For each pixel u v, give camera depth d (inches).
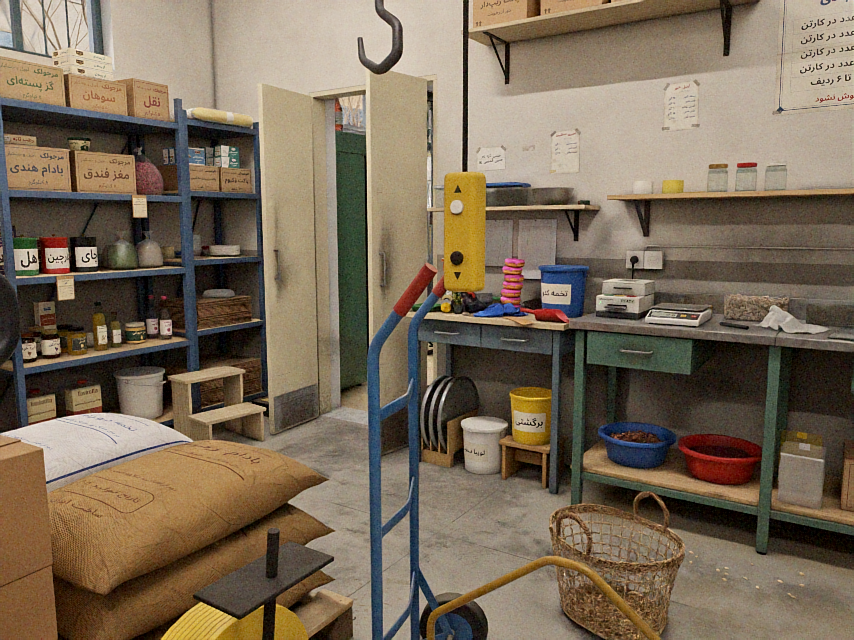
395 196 142.51
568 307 128.02
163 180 166.05
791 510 100.43
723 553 103.12
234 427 164.34
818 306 109.28
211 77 185.05
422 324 137.80
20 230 146.25
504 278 136.82
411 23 149.58
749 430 121.14
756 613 87.20
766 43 112.66
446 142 148.25
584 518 115.54
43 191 130.46
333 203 178.88
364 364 210.48
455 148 147.19
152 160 171.78
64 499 64.96
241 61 179.44
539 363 142.20
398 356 147.67
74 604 61.74
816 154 110.61
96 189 143.06
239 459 74.92
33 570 51.38
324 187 173.73
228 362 179.44
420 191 148.29
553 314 121.67
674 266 124.93
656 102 123.30
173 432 90.99
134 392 156.51
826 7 107.52
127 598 61.51
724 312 114.80
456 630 76.59
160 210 174.78
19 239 131.70
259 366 184.30
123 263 148.77
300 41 167.56
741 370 120.71
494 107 141.01
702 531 110.52
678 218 123.56
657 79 122.74
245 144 182.23
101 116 139.10
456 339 133.75
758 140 114.98
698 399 125.35
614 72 126.77
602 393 135.39
